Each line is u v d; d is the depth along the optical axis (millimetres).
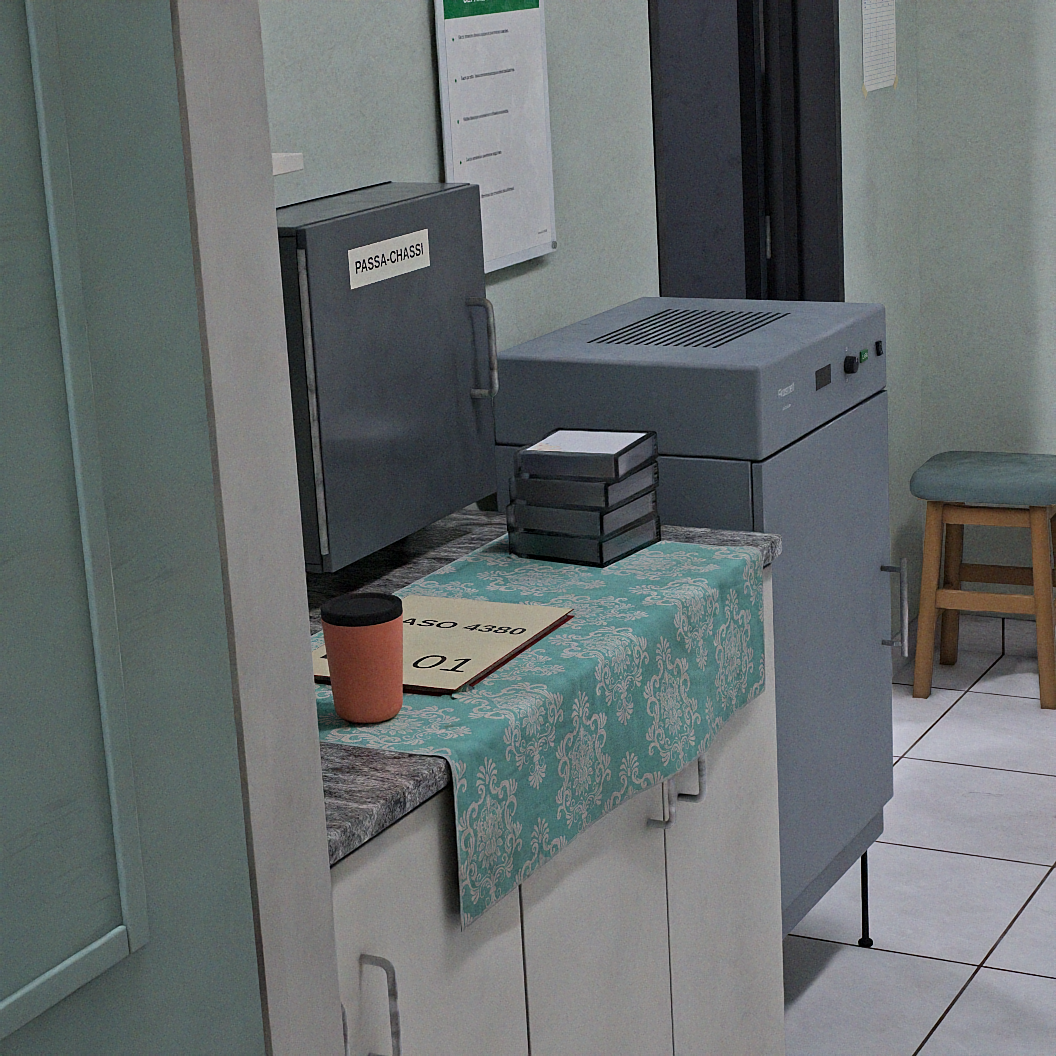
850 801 3753
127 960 1464
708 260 4986
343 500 2973
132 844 1453
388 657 2529
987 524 5100
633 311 3785
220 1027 1561
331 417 2934
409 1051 2435
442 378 3174
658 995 3000
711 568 3074
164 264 1445
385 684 2536
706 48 4866
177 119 1446
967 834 4458
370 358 3006
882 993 3829
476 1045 2566
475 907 2507
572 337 3582
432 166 3394
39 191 1336
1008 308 5291
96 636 1408
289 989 1709
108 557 1411
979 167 5241
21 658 1352
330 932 1754
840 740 3689
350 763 2438
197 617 1504
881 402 3745
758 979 3311
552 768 2641
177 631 1485
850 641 3697
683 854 3039
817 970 3925
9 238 1317
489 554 3210
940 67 5226
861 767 3788
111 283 1401
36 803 1374
